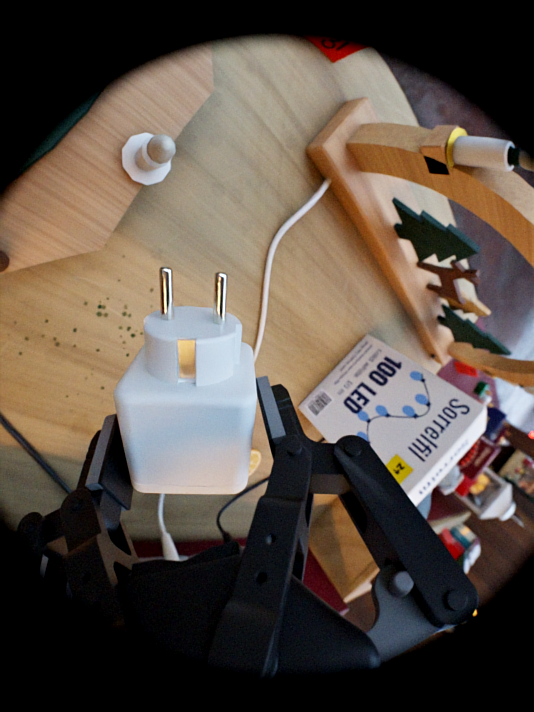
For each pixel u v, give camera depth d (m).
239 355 0.114
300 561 0.085
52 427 0.213
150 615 0.060
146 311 0.211
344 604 0.453
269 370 0.305
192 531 0.381
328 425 0.322
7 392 0.183
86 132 0.112
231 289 0.237
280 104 0.183
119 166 0.128
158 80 0.115
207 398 0.094
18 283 0.158
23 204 0.113
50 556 0.082
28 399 0.194
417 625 0.056
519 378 0.330
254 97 0.173
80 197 0.126
